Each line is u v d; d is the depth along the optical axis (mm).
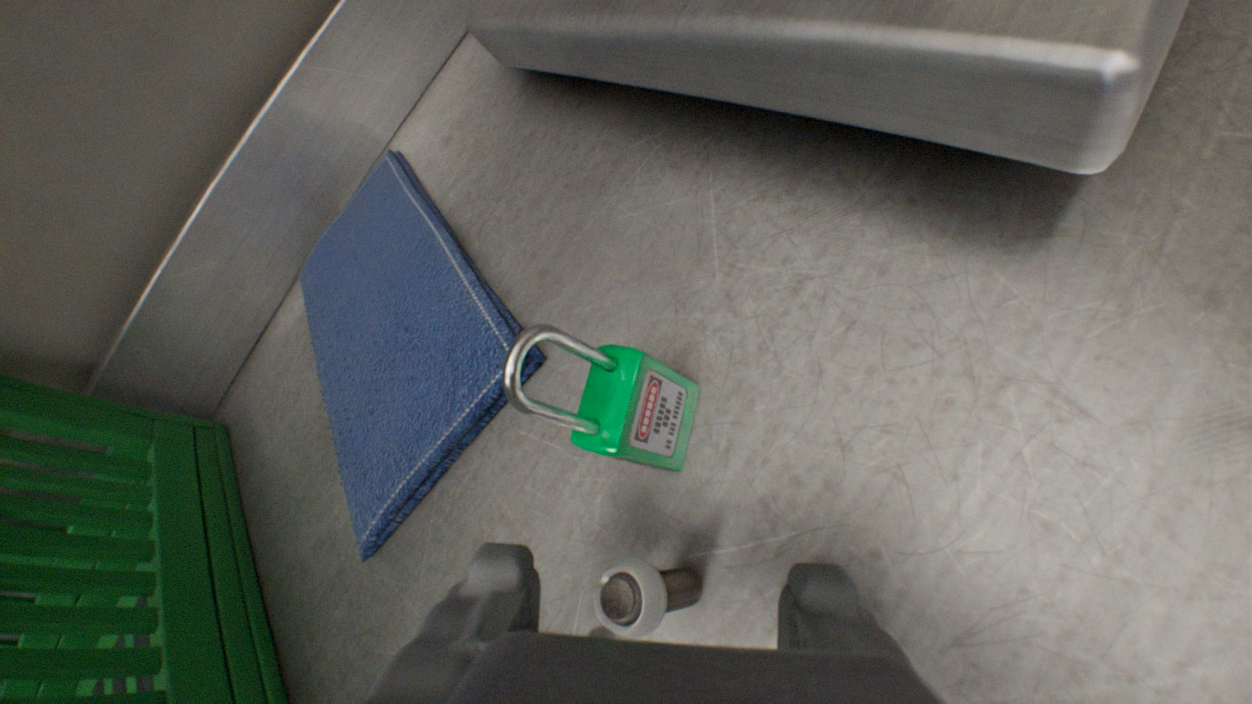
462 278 282
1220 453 106
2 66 279
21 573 205
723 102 242
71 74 308
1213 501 103
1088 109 100
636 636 125
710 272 207
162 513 292
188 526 297
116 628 219
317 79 393
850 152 193
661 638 160
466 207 332
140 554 261
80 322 367
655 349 207
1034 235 147
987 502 129
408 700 75
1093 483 118
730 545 161
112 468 299
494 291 279
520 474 219
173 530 287
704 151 235
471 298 270
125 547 258
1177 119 136
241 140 376
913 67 122
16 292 331
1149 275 127
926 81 123
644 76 215
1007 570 121
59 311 355
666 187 239
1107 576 109
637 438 154
